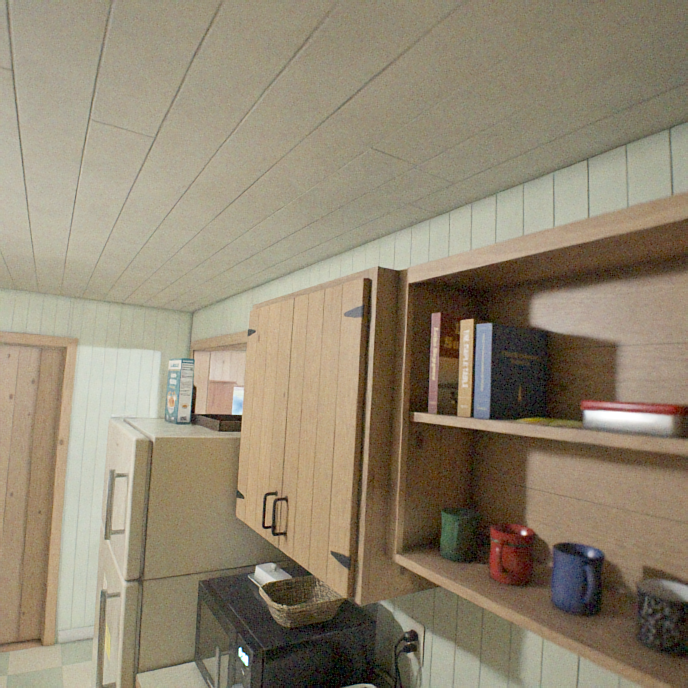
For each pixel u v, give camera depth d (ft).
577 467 3.170
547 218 3.599
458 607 3.962
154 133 3.337
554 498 3.290
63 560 10.466
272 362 4.938
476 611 3.798
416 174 3.787
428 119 2.994
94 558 10.805
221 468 5.516
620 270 3.046
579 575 2.528
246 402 5.455
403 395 3.523
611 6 1.985
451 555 3.304
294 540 4.179
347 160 3.619
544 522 3.335
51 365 10.786
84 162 3.839
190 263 7.127
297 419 4.344
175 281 8.519
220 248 6.235
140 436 5.158
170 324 12.008
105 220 5.300
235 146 3.483
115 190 4.415
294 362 4.505
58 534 10.402
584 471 3.125
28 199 4.727
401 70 2.537
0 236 6.108
